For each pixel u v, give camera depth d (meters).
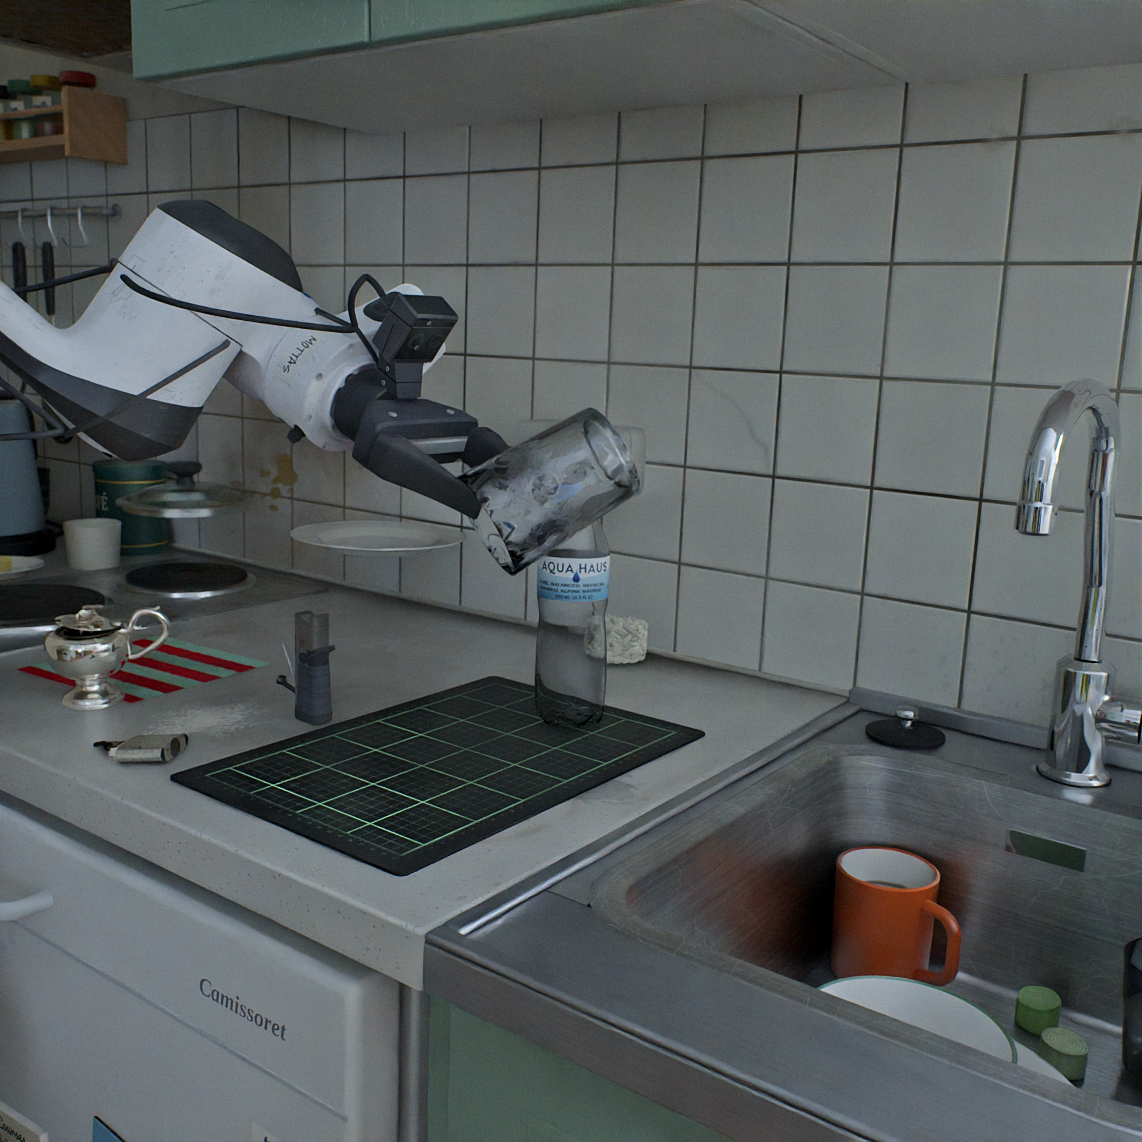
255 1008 0.762
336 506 1.519
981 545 1.035
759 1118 0.538
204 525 1.688
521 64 1.000
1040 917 0.918
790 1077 0.539
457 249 1.343
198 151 1.587
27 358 0.757
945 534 1.052
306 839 0.768
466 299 1.344
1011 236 0.986
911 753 0.987
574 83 1.068
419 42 0.946
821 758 0.968
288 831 0.779
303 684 0.982
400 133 1.370
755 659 1.184
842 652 1.127
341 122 1.321
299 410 0.820
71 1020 0.907
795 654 1.157
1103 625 0.921
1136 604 0.966
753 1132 0.541
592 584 0.968
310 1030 0.731
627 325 1.221
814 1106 0.521
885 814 0.986
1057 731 0.940
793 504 1.137
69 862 0.877
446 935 0.653
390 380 0.805
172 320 0.771
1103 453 0.870
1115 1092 0.817
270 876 0.731
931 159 1.016
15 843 0.923
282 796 0.828
